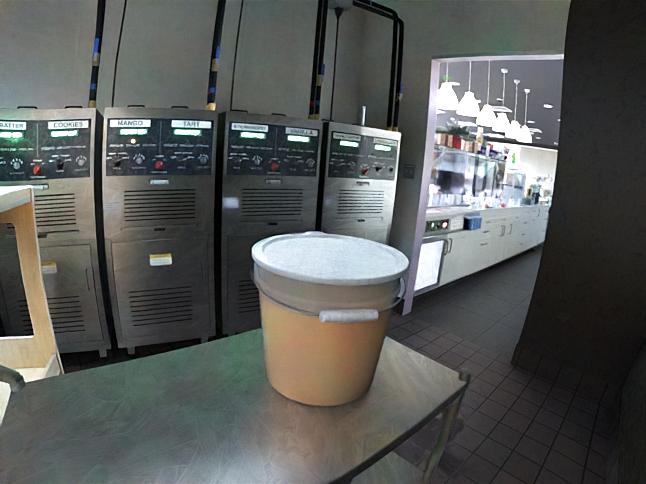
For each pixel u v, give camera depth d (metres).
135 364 0.629
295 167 2.091
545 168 12.671
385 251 0.667
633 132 1.436
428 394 0.622
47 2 1.650
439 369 0.708
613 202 1.560
